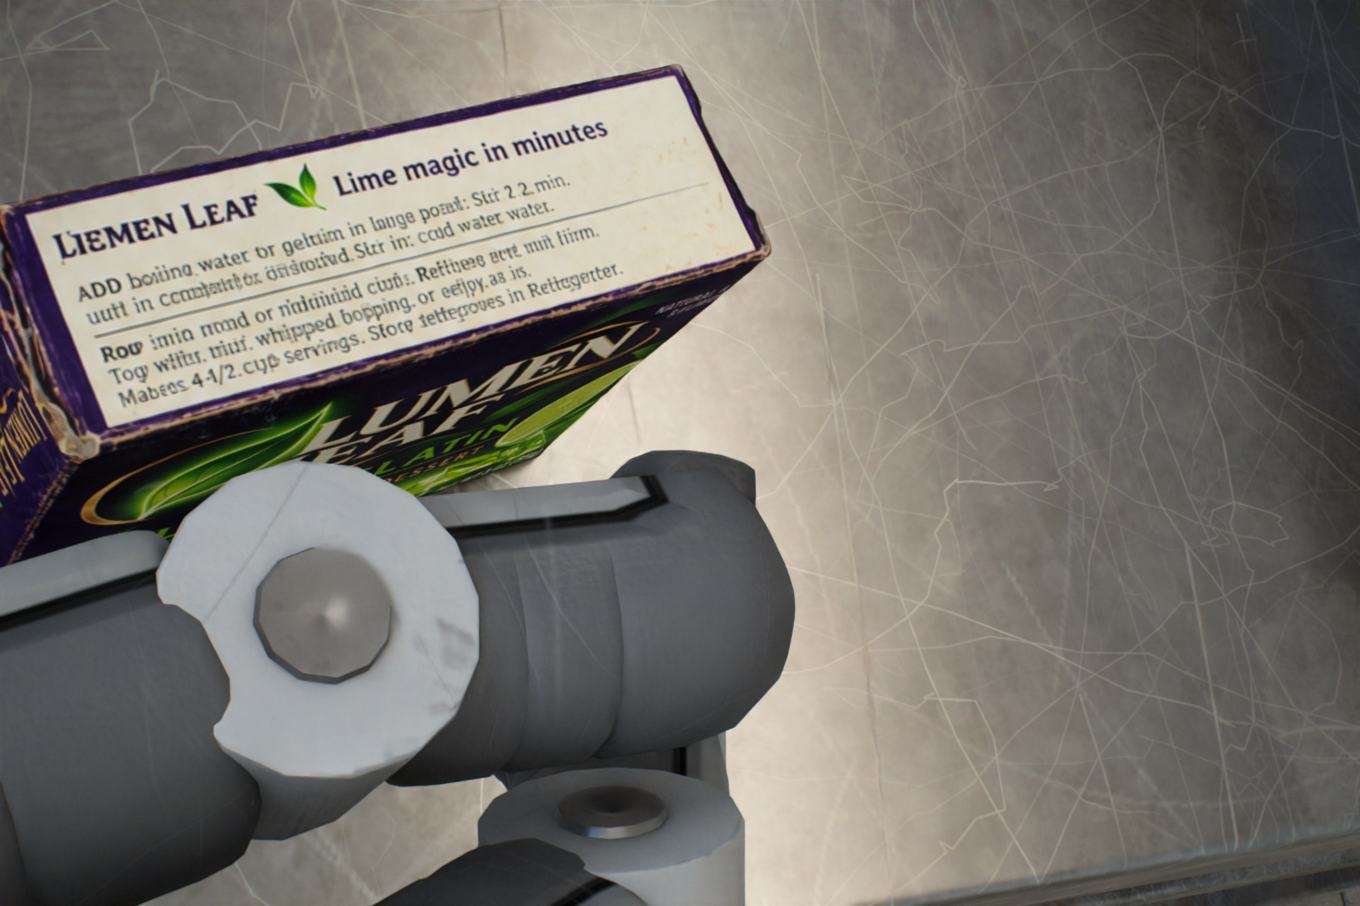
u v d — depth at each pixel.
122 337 0.209
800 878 0.302
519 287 0.229
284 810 0.092
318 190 0.223
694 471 0.100
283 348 0.216
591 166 0.239
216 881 0.266
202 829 0.086
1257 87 0.401
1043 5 0.384
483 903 0.094
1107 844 0.327
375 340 0.220
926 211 0.355
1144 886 0.794
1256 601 0.357
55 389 0.205
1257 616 0.356
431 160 0.230
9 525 0.228
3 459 0.220
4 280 0.207
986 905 0.334
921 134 0.360
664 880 0.098
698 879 0.100
